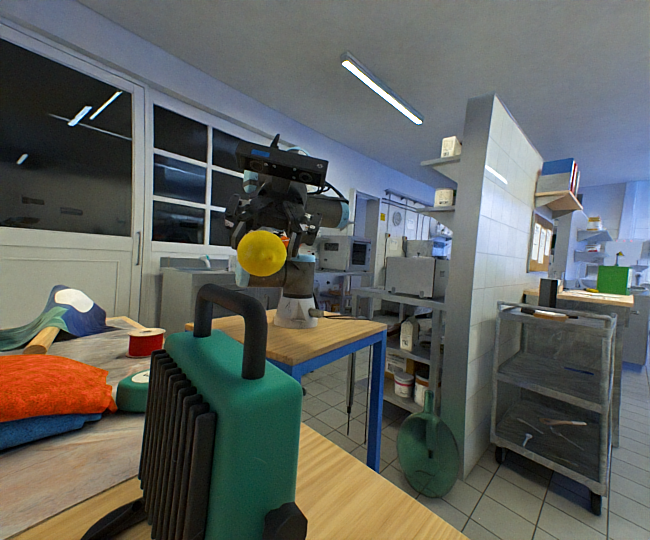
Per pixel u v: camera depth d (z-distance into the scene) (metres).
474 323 1.692
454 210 1.743
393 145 4.758
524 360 2.140
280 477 0.176
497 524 1.443
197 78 3.176
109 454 0.357
